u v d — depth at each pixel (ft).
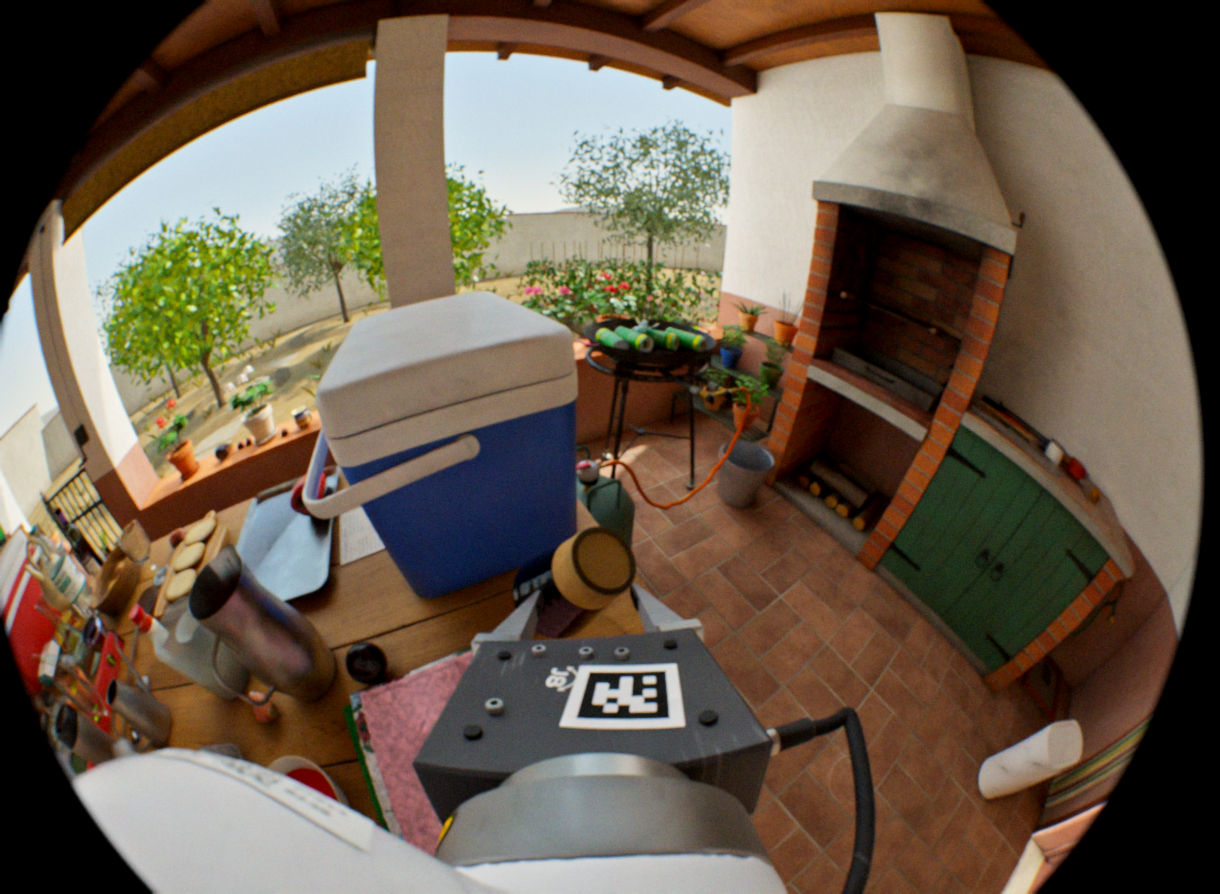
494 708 0.315
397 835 0.649
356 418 0.969
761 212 5.803
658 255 41.234
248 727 0.820
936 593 3.279
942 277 3.106
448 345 1.142
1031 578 1.843
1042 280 1.551
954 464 2.866
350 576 1.657
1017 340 2.357
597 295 6.325
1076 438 1.663
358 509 2.091
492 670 0.409
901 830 1.356
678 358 3.890
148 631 0.790
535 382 1.241
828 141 3.642
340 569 1.687
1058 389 1.856
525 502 1.544
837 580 4.329
